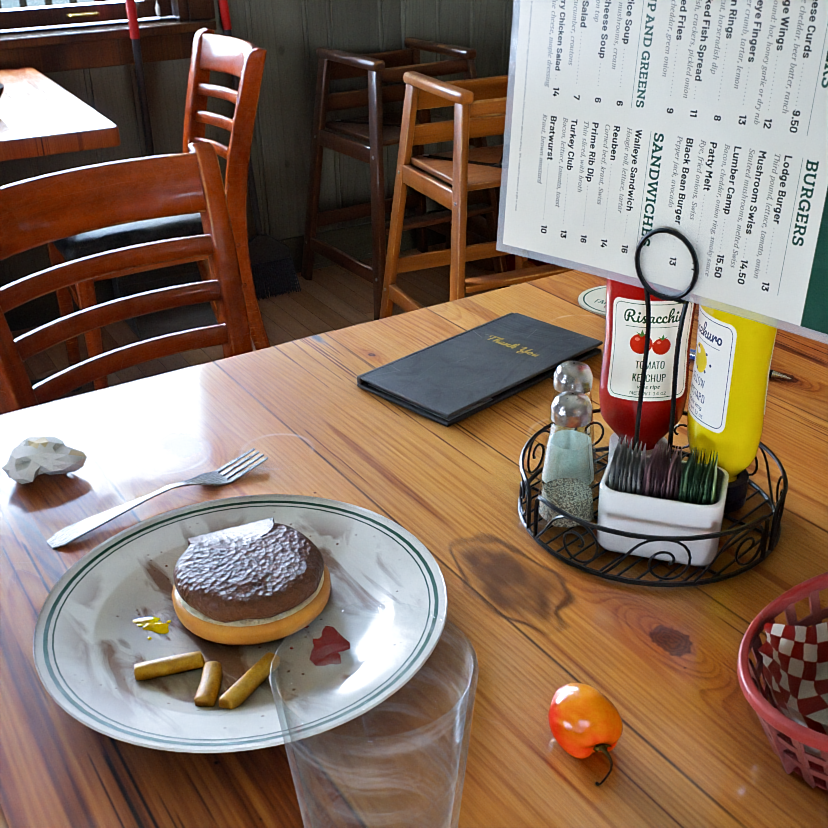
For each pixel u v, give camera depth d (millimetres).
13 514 842
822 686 642
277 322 3186
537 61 759
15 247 1415
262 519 793
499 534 803
